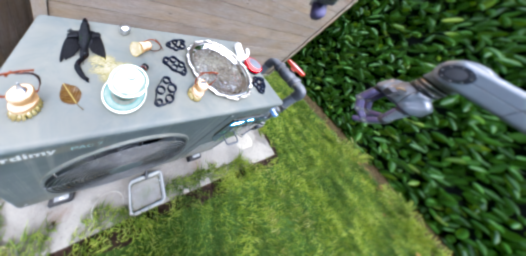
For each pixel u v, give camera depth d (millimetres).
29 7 939
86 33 487
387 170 1620
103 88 396
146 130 410
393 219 1241
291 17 1402
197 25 1116
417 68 1491
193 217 807
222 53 786
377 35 1771
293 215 995
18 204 531
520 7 1192
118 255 634
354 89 1899
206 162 1018
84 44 467
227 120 606
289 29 1535
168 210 786
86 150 380
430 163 1387
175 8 958
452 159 1298
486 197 1190
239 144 1207
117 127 355
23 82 347
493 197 1170
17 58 379
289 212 994
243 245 804
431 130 1440
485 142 1202
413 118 1490
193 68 588
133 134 401
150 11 919
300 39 1760
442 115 1365
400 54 1595
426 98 443
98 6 805
